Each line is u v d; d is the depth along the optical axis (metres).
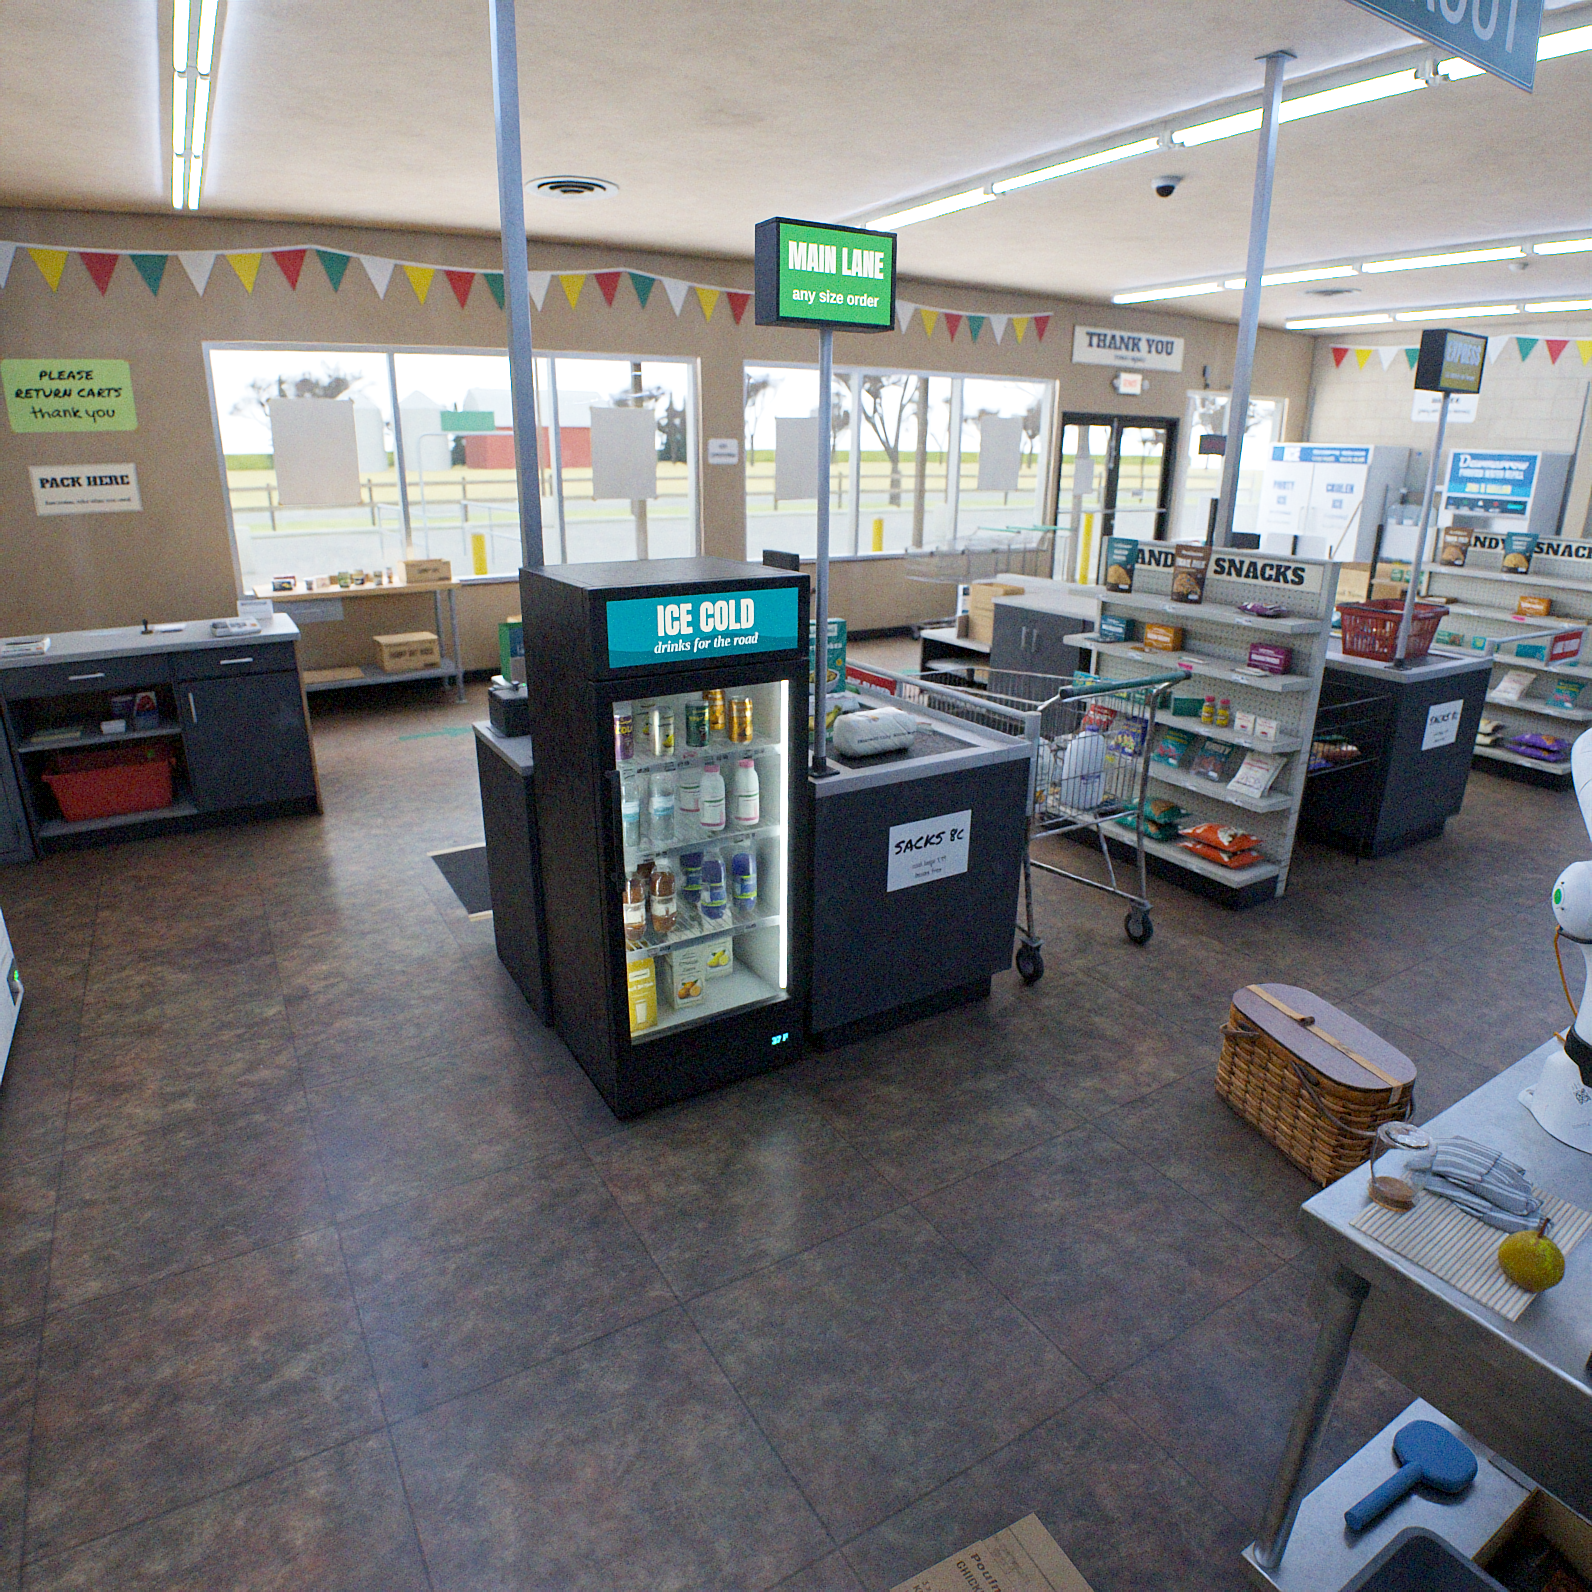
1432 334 3.667
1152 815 4.260
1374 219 5.944
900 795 2.824
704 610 2.353
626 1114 2.671
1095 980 3.415
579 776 2.464
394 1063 2.926
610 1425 1.818
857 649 9.110
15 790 4.239
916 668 8.327
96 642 4.415
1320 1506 1.434
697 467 8.264
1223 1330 2.017
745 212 6.258
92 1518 1.597
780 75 3.909
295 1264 2.175
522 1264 2.195
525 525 2.656
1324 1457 1.734
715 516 8.421
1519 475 9.484
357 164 5.046
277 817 4.892
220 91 3.907
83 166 4.814
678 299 7.716
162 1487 1.661
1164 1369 1.930
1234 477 4.052
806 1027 2.937
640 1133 2.637
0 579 6.017
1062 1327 2.034
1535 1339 0.972
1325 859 4.438
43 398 5.865
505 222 2.414
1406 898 4.039
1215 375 11.005
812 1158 2.547
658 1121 2.686
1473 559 5.783
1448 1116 1.328
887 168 5.239
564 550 7.897
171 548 6.466
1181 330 10.546
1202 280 8.203
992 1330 2.030
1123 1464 1.738
